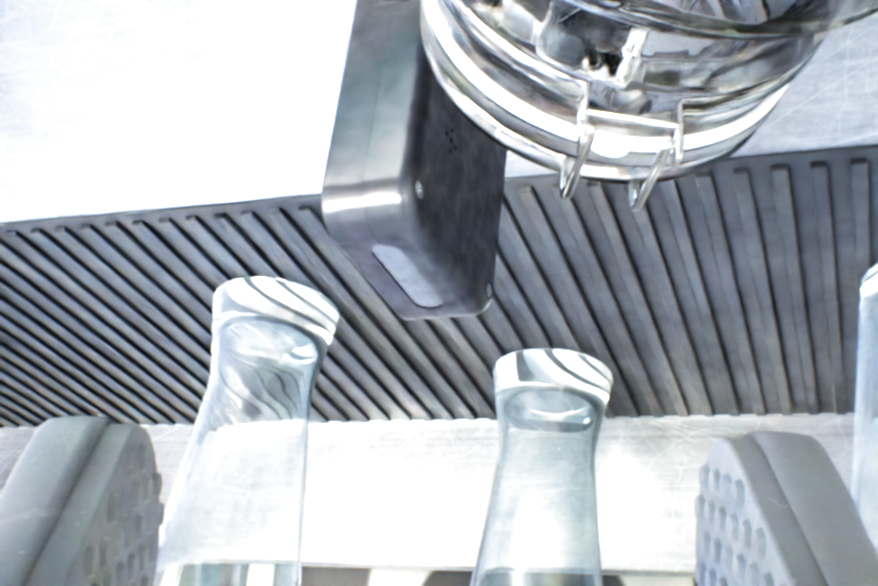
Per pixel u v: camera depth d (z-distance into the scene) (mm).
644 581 652
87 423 124
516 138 252
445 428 721
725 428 663
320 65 416
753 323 553
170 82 435
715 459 131
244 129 458
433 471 710
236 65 421
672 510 651
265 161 477
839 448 637
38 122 470
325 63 414
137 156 484
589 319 562
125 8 399
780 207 455
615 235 488
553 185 463
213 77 429
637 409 662
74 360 694
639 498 660
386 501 711
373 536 703
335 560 704
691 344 577
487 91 247
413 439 724
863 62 382
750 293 527
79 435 122
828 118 410
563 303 556
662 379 623
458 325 590
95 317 628
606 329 576
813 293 520
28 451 120
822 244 476
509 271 531
